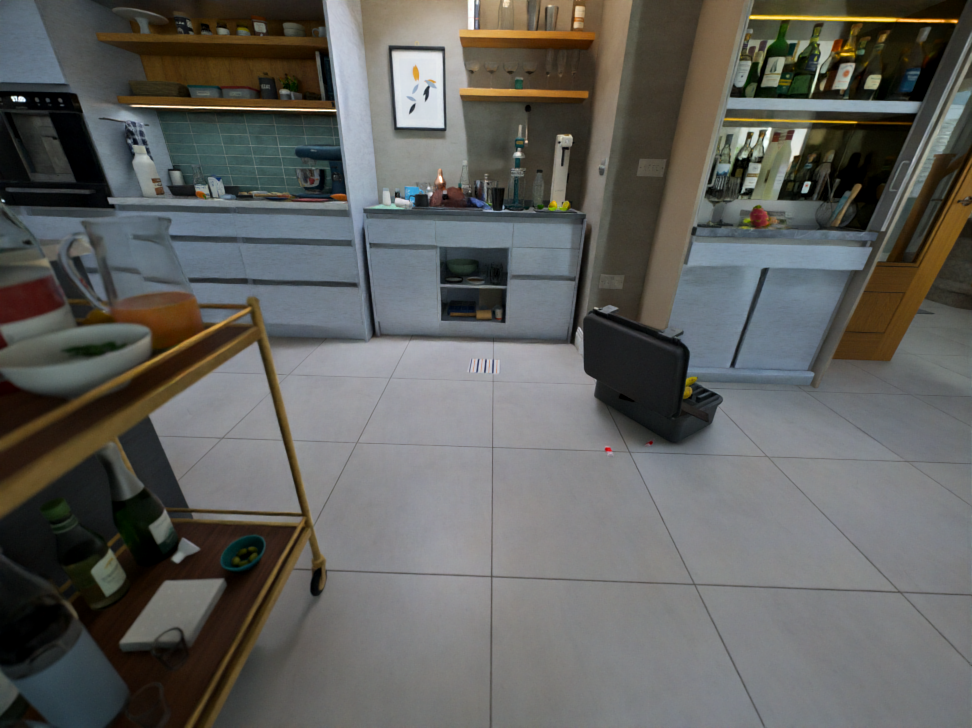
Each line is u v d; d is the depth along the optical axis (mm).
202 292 2550
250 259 2445
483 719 832
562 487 1464
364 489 1431
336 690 873
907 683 911
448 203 2503
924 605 1082
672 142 2053
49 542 830
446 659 934
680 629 1009
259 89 2535
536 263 2518
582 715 842
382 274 2576
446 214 2375
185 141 2678
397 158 2705
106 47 2262
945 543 1273
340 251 2409
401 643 963
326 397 2012
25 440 424
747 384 2250
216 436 1696
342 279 2488
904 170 1752
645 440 1741
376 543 1223
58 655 535
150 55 2469
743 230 1865
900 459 1661
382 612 1030
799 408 2021
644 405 1675
